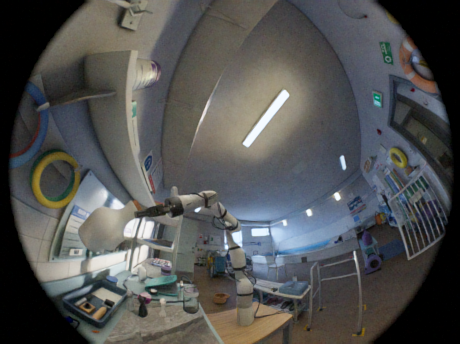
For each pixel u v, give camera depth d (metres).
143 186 0.374
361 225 1.612
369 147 1.050
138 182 0.349
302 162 2.205
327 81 0.732
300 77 0.847
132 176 0.314
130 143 0.194
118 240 0.093
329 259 1.384
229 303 0.753
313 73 0.727
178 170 1.228
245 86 1.087
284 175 2.601
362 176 2.263
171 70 0.381
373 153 0.951
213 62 0.412
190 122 0.763
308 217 4.779
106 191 0.233
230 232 0.564
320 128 1.447
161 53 0.200
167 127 0.770
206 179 2.690
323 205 4.149
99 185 0.185
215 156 2.086
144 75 0.135
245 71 0.915
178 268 1.668
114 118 0.124
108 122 0.124
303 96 1.070
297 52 0.551
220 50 0.343
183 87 0.529
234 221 0.551
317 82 0.816
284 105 1.252
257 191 3.215
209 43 0.294
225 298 0.851
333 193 3.556
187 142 0.917
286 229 5.873
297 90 1.020
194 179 2.693
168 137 0.853
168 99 0.576
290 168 2.382
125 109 0.121
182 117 0.719
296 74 0.828
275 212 5.265
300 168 2.380
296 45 0.467
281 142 1.803
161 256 1.654
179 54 0.315
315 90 0.931
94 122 0.099
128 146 0.200
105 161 0.218
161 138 0.847
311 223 4.408
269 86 1.055
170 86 0.501
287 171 2.472
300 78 0.859
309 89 0.952
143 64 0.107
